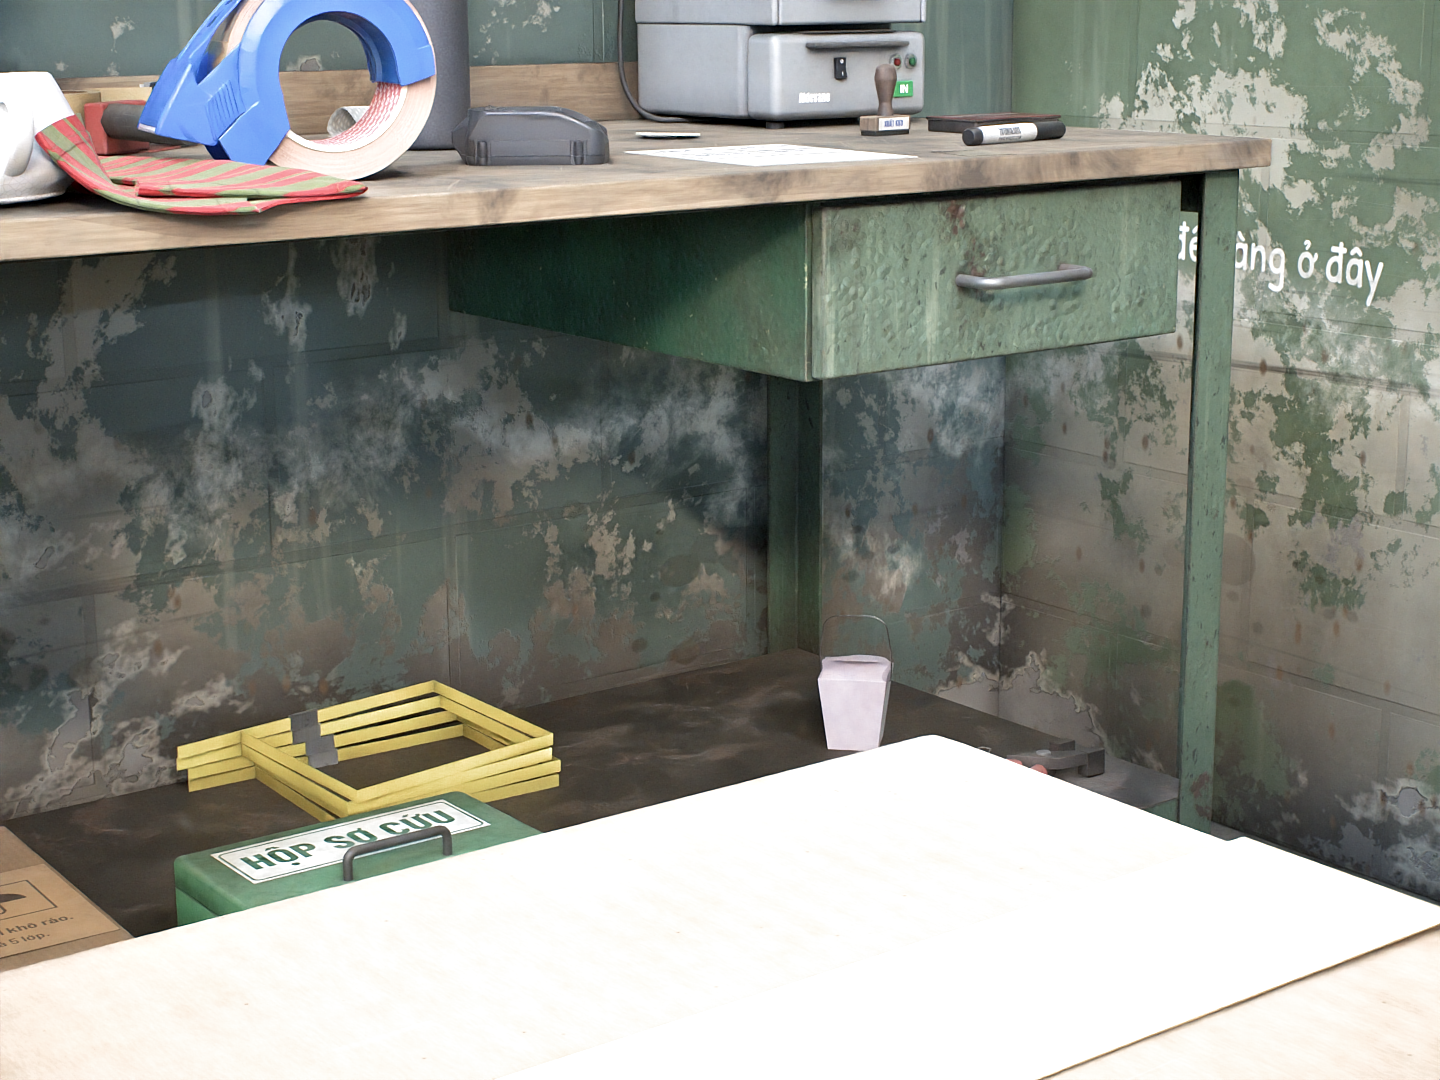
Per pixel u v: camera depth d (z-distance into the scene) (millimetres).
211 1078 345
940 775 476
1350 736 2563
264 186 1551
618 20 2415
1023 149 1996
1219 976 376
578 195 1679
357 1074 346
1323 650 2576
